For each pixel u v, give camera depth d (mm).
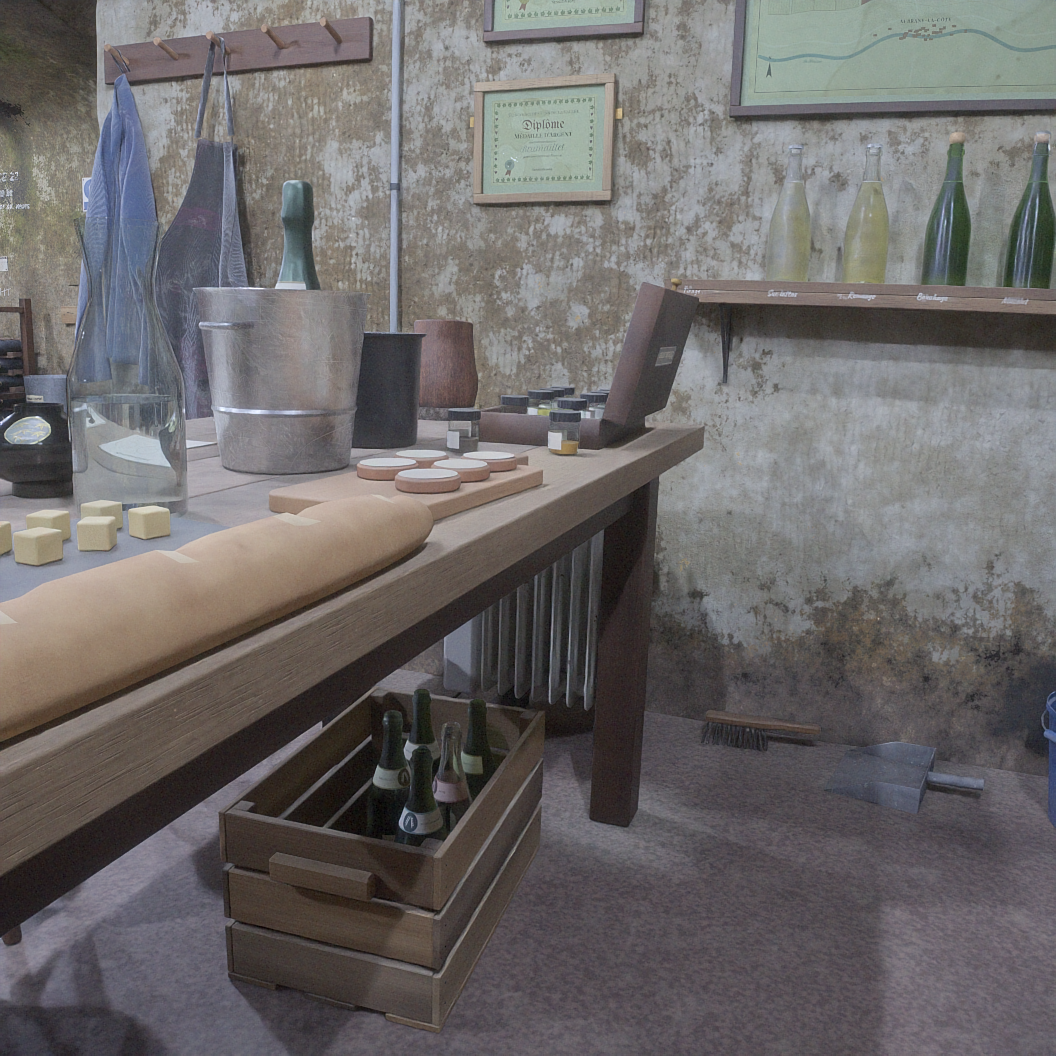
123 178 2539
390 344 1271
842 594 2129
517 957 1410
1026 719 2038
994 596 2018
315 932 1272
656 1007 1310
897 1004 1323
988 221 1888
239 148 2465
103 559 606
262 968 1313
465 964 1332
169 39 2458
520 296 2274
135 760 429
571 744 2150
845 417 2059
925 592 2066
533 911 1525
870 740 2169
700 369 2152
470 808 1314
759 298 1932
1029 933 1488
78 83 5851
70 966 1342
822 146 1975
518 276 2267
